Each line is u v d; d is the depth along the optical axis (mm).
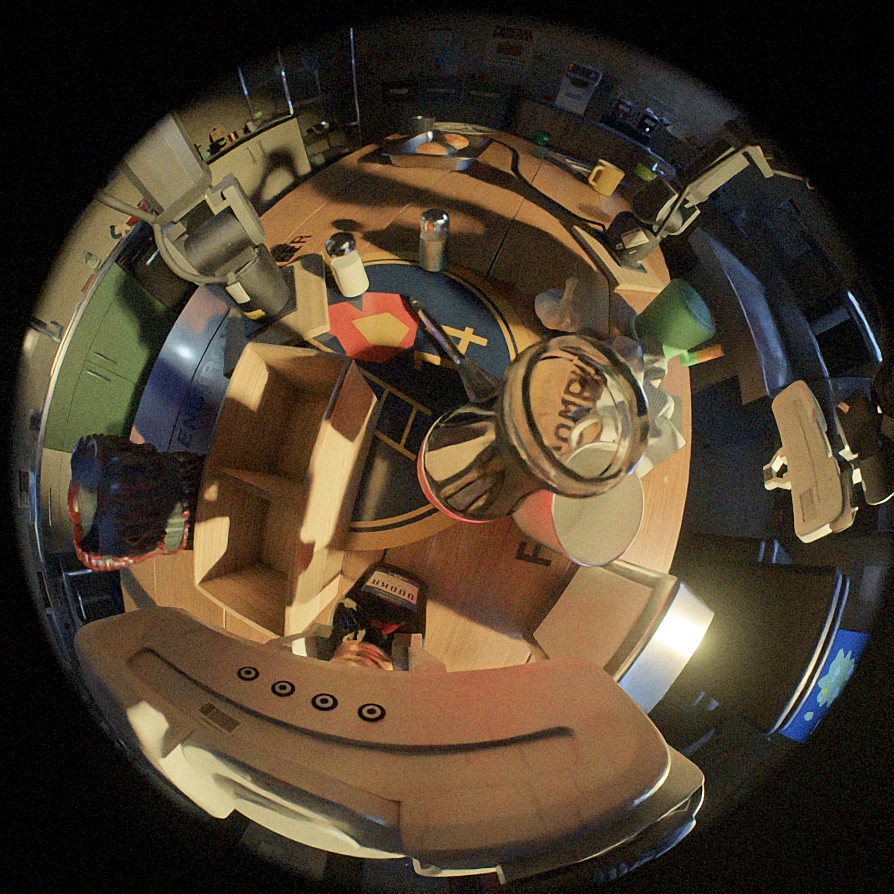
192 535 124
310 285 238
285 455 219
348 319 249
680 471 267
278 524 209
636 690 94
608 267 290
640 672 97
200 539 117
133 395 562
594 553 169
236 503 161
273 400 188
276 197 825
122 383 461
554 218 317
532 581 231
